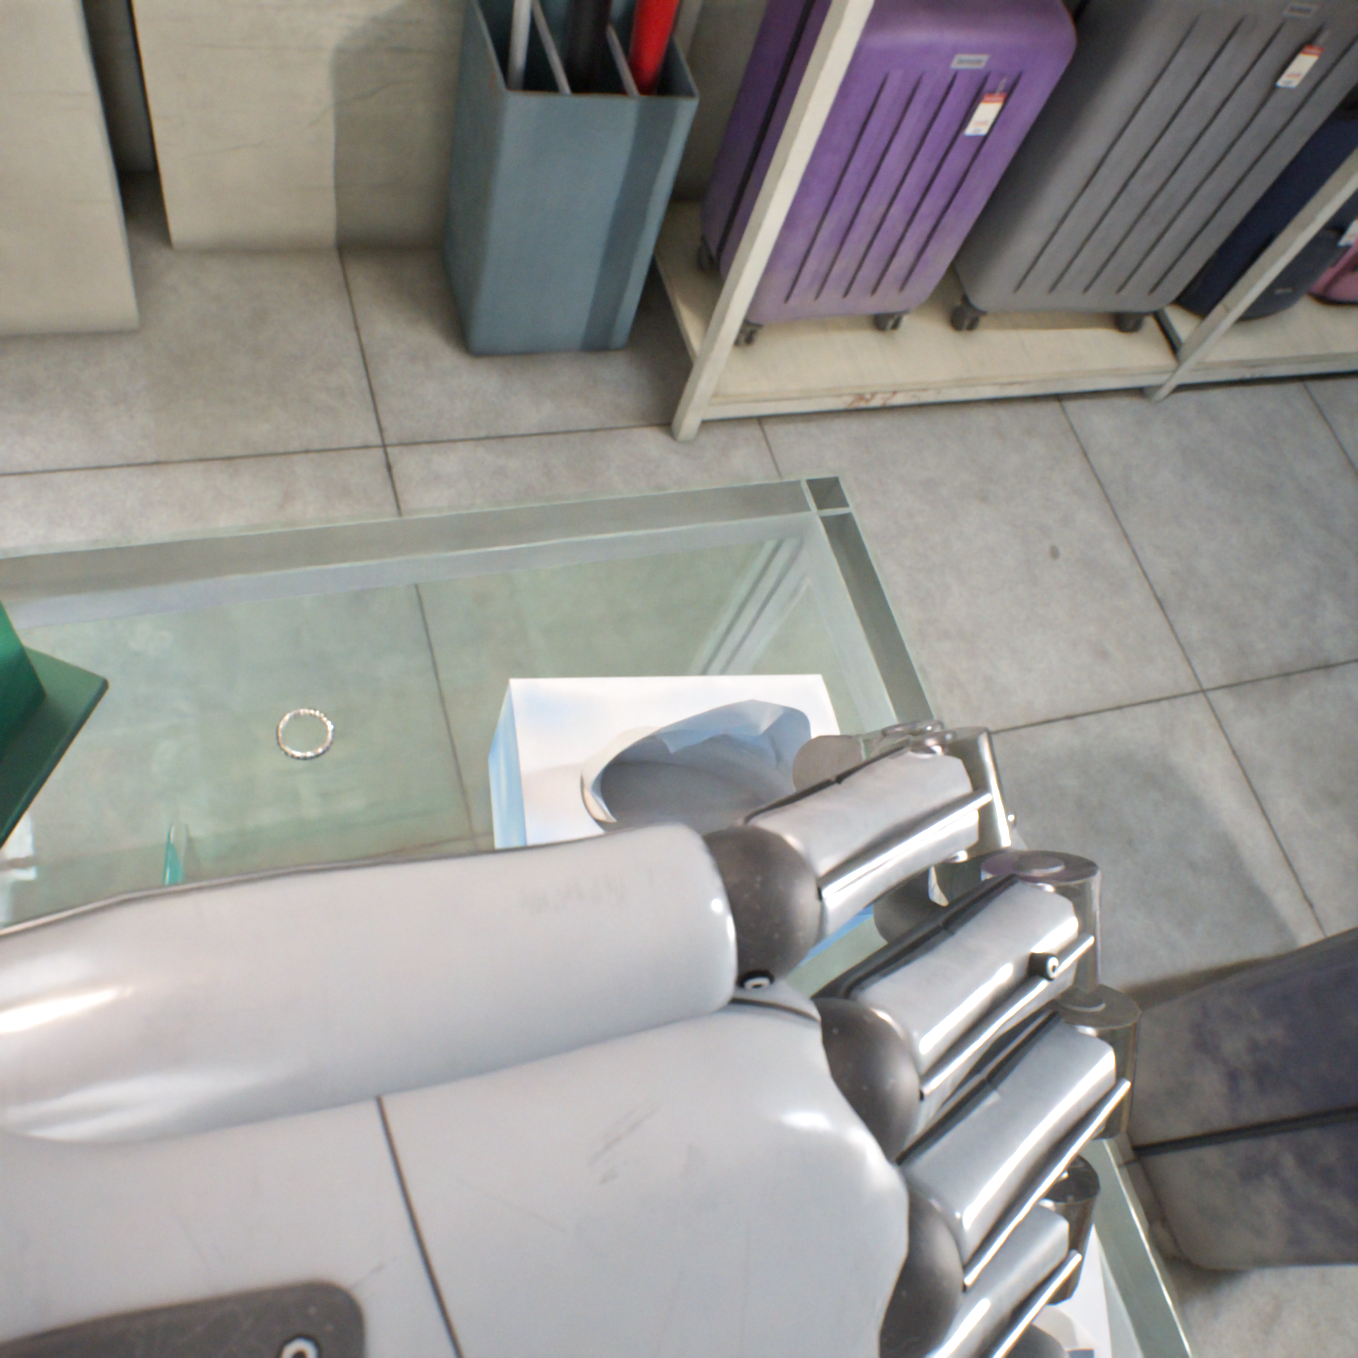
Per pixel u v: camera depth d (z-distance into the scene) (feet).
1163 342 6.889
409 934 0.338
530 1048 0.346
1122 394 7.090
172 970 0.322
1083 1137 0.508
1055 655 6.049
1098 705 5.978
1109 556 6.463
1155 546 6.592
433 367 5.807
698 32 5.476
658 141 5.020
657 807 1.377
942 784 0.473
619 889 0.356
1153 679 6.153
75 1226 0.298
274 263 5.831
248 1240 0.308
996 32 4.626
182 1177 0.311
